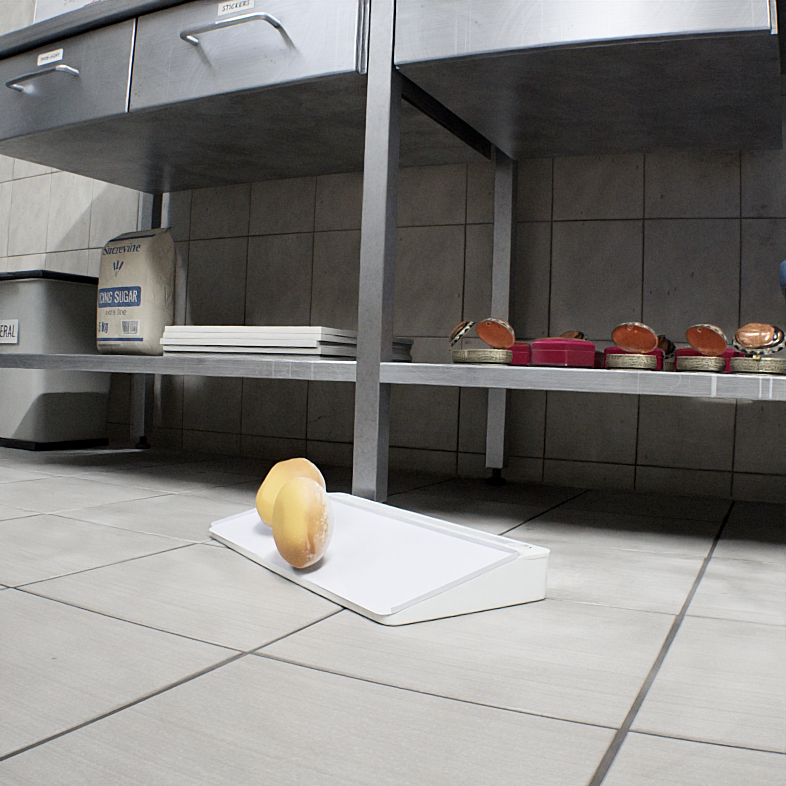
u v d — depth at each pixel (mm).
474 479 1815
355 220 1963
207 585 839
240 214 2114
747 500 1573
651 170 1653
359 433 1212
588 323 1720
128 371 1418
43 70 1435
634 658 653
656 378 1024
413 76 1213
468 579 772
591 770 453
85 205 2375
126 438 2302
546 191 1755
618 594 860
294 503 838
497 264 1713
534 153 1621
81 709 504
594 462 1720
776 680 592
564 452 1747
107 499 1336
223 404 2144
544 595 831
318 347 1357
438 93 1287
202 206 2171
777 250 1544
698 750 475
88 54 1443
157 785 414
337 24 1201
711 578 930
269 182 2073
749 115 1273
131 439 2293
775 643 683
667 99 1239
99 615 709
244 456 2104
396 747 482
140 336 1727
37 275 1941
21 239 2510
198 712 517
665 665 634
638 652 668
